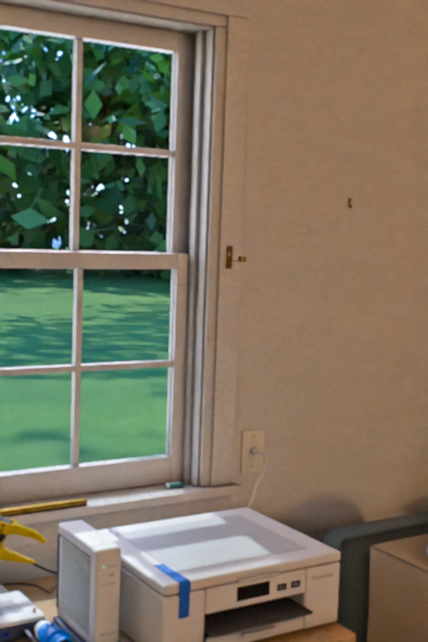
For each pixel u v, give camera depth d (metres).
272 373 2.535
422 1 2.682
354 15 2.557
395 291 2.741
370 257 2.677
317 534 2.561
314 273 2.576
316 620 1.970
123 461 2.387
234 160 2.379
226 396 2.441
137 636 1.857
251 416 2.512
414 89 2.700
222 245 2.386
